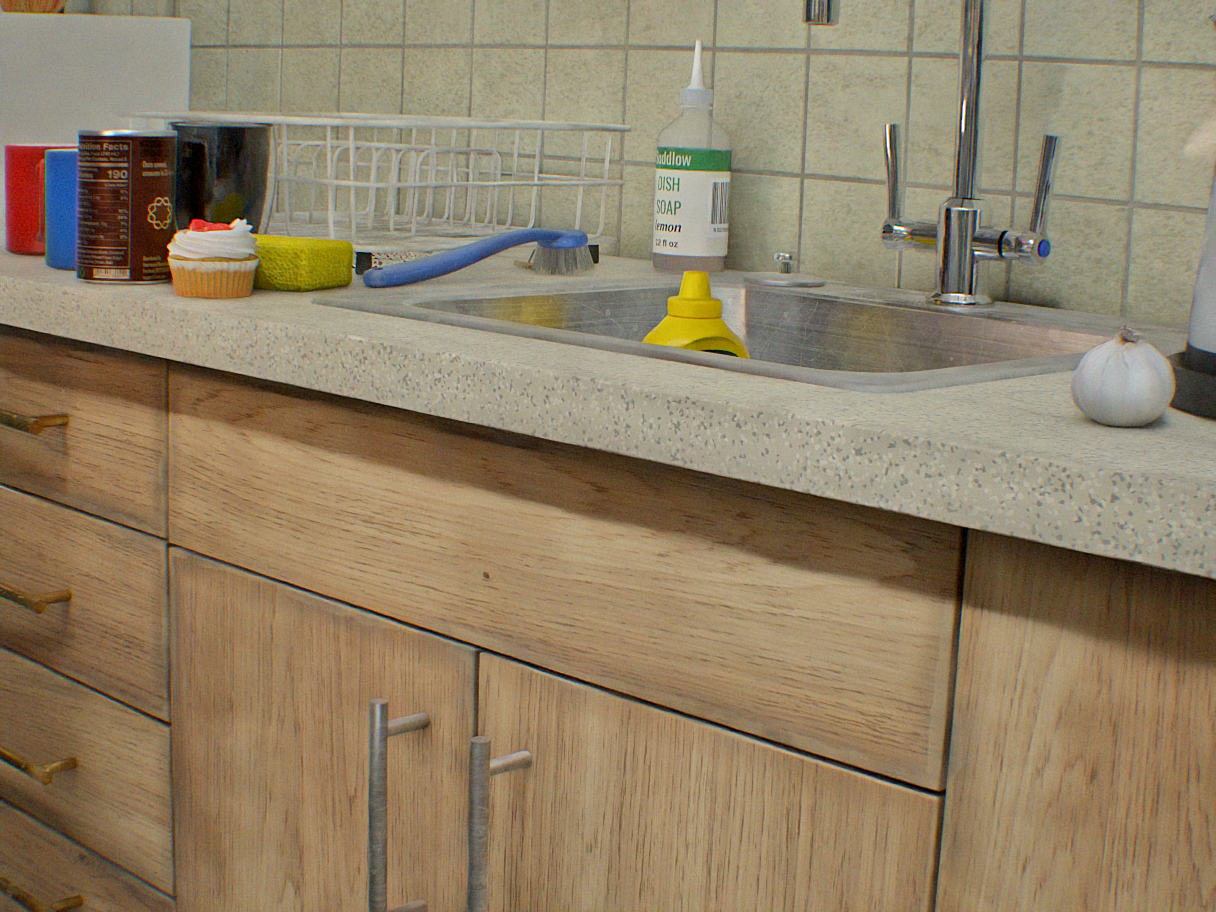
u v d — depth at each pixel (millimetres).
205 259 1351
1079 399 957
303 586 1305
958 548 938
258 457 1326
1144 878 880
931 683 955
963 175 1478
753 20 1710
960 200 1477
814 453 944
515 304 1456
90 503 1490
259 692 1355
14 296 1470
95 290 1393
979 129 1472
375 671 1260
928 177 1600
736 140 1738
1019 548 912
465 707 1201
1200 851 858
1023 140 1532
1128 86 1461
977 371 1105
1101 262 1495
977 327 1436
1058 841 911
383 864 1214
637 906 1114
